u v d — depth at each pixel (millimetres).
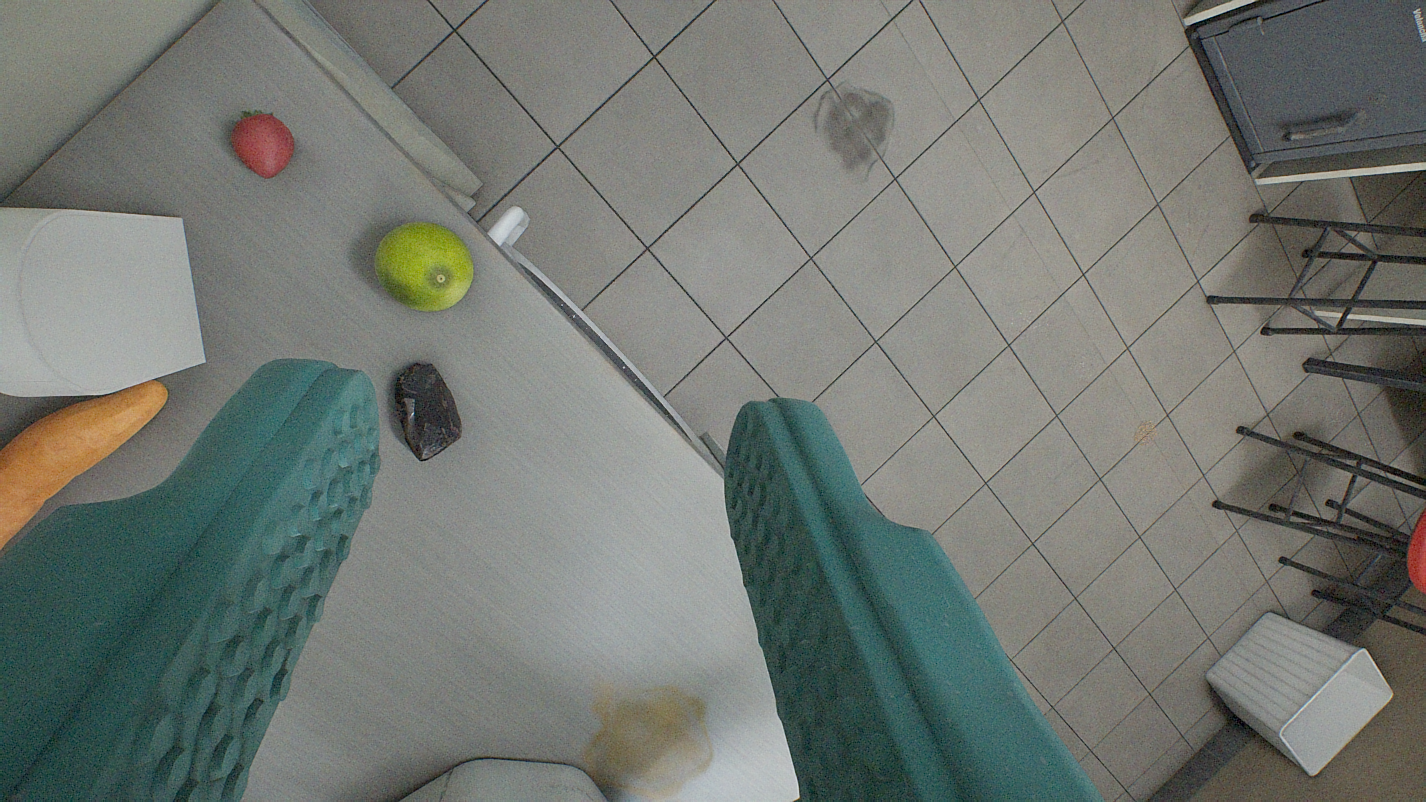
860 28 1209
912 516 1499
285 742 345
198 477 51
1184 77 1396
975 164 1328
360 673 346
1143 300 1510
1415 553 1297
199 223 281
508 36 1075
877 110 1252
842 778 50
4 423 281
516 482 341
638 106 1148
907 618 52
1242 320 1595
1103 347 1514
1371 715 1732
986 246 1379
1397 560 1958
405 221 300
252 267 290
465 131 1093
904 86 1254
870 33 1215
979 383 1456
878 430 1422
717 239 1238
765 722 418
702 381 1298
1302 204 1555
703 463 365
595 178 1160
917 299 1370
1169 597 1766
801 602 60
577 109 1126
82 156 266
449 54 1061
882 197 1297
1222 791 1847
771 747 424
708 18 1142
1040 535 1608
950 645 51
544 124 1119
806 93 1213
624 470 354
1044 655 1705
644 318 1240
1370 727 1736
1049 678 1729
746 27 1160
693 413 1310
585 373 337
